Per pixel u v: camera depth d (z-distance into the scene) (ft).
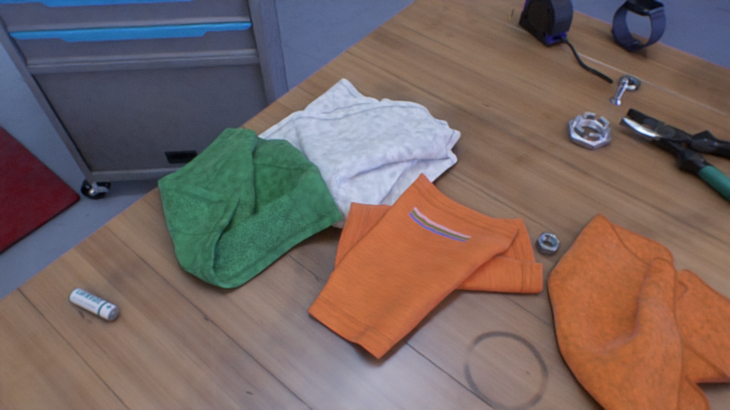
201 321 1.679
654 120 2.125
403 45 2.539
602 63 2.439
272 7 4.929
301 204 1.797
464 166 2.063
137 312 1.701
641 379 1.471
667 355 1.506
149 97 4.716
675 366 1.500
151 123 4.953
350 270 1.721
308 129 2.098
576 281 1.689
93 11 4.055
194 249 1.749
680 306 1.674
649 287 1.647
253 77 4.608
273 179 1.939
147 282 1.767
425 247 1.787
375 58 2.481
